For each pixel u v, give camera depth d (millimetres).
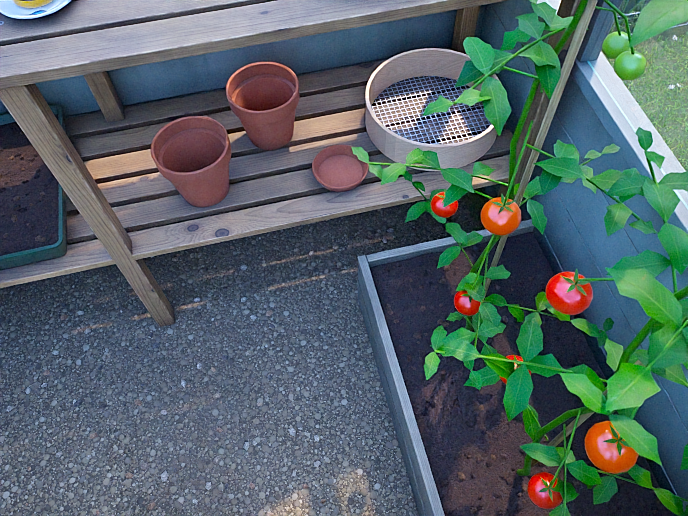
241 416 1308
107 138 1326
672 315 392
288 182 1248
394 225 1568
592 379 635
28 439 1293
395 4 819
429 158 790
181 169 1221
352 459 1255
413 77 1401
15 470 1260
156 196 1248
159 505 1216
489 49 526
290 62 1417
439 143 1295
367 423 1294
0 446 1282
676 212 855
